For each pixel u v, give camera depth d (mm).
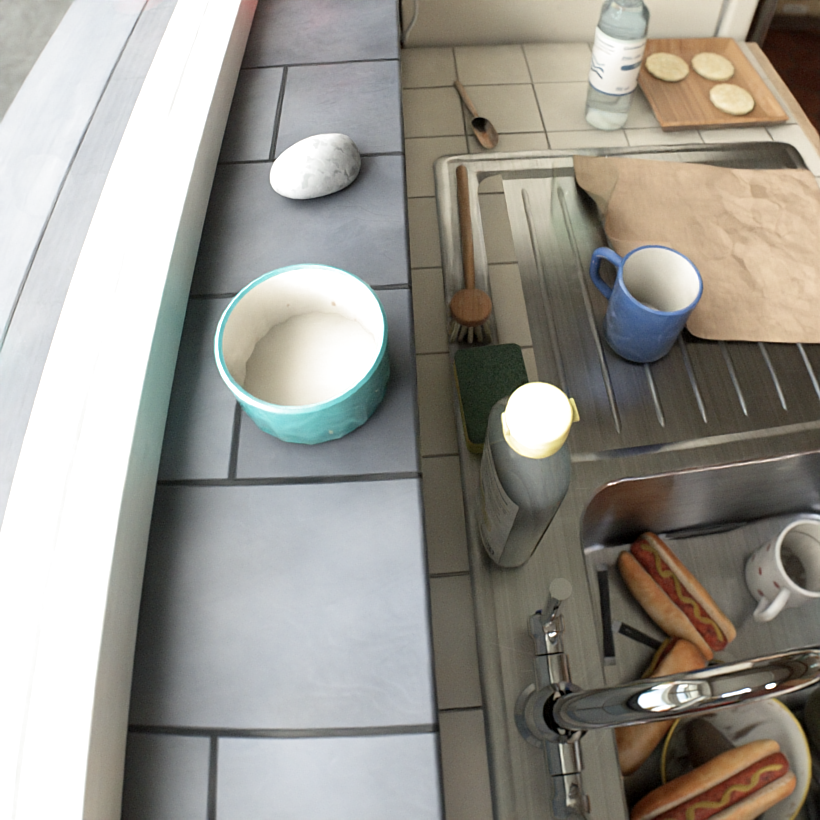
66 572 252
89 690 220
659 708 284
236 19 544
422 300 701
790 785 436
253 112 518
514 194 810
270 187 462
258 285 352
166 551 297
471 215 778
